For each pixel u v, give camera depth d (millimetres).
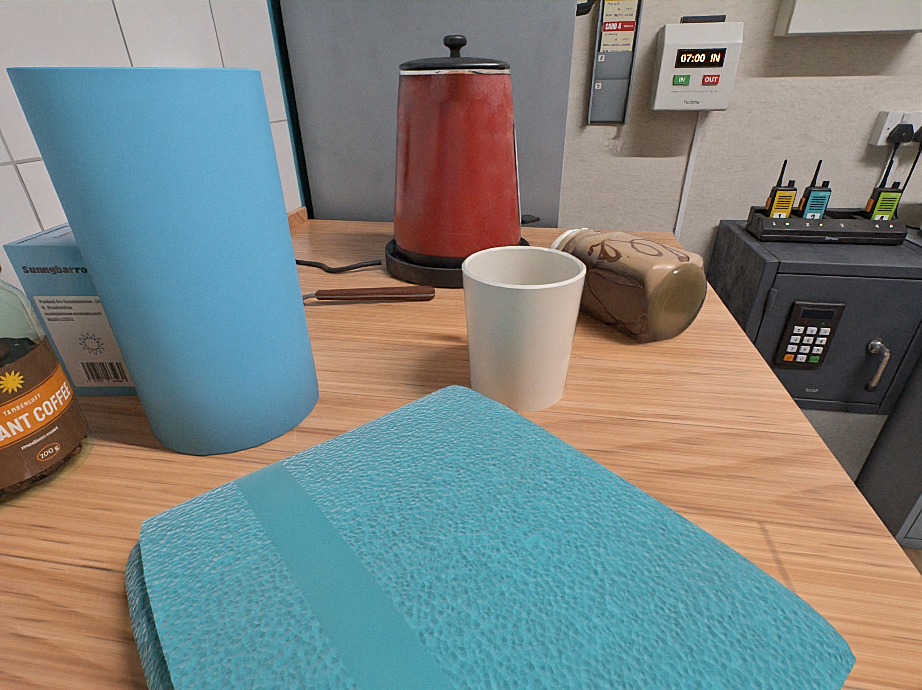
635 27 1336
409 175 526
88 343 343
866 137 1396
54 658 201
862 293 1199
